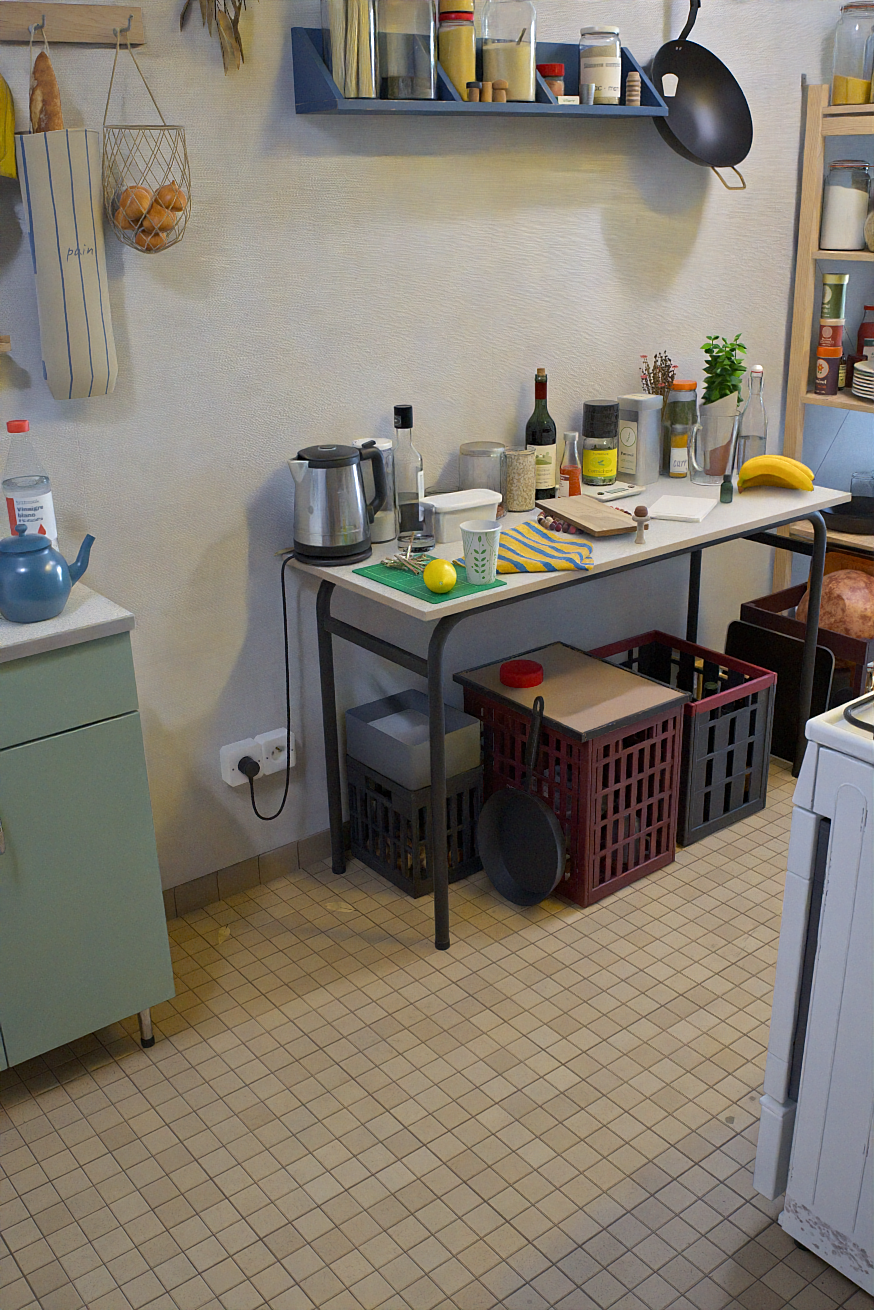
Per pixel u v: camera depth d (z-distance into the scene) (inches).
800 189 128.75
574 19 104.38
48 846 77.04
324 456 94.70
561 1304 67.32
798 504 111.81
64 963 80.16
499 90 95.30
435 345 105.11
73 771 76.67
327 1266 70.23
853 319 140.80
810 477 113.84
